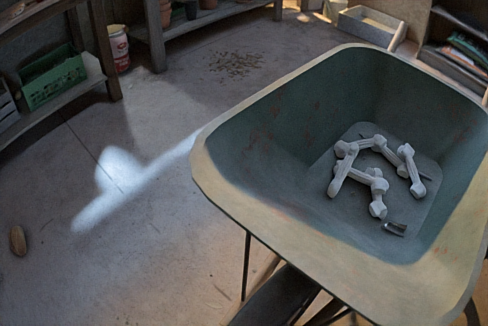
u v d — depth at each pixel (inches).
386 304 17.42
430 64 85.82
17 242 39.29
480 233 19.73
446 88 34.84
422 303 17.80
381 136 38.89
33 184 51.17
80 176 52.89
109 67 62.08
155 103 67.65
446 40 87.26
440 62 82.50
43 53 67.28
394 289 20.09
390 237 31.45
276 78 74.53
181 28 76.34
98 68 65.79
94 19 52.47
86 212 47.51
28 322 32.59
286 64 79.52
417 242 29.26
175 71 77.13
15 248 39.08
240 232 45.99
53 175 52.91
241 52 83.96
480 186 25.24
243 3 89.60
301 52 84.75
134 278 40.24
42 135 61.15
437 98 36.17
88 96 70.89
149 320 36.14
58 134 61.19
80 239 43.91
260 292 24.82
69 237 43.96
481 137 31.48
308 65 34.99
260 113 30.61
